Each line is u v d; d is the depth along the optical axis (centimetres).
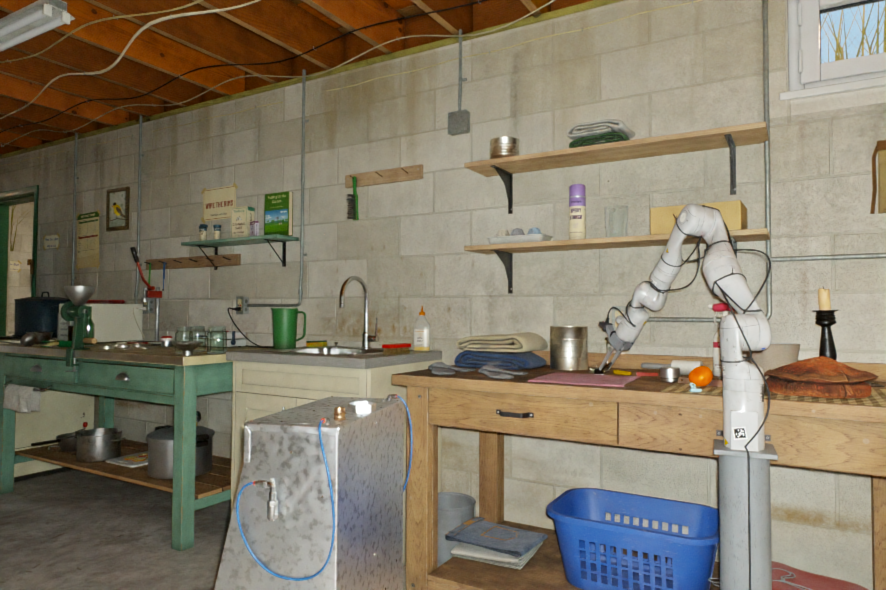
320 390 255.2
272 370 268.7
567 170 260.9
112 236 430.3
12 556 267.0
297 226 340.4
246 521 137.4
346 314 320.2
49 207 474.8
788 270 217.8
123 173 426.1
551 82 265.9
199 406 377.4
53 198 472.2
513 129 274.4
